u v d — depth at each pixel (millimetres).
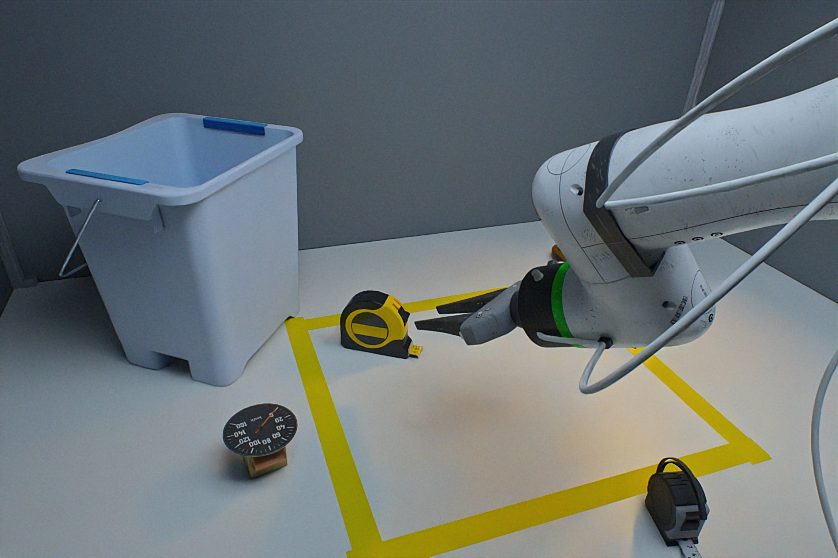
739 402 901
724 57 1348
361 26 1103
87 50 975
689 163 414
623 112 1406
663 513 683
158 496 712
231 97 1089
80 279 1153
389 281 1189
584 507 720
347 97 1162
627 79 1363
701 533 693
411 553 657
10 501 698
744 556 669
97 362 931
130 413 834
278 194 902
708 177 405
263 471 743
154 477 737
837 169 344
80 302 1081
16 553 640
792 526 706
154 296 821
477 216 1415
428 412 858
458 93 1238
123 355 949
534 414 862
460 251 1319
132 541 658
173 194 686
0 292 1050
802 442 831
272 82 1100
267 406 765
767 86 1255
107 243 792
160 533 668
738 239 1383
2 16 915
